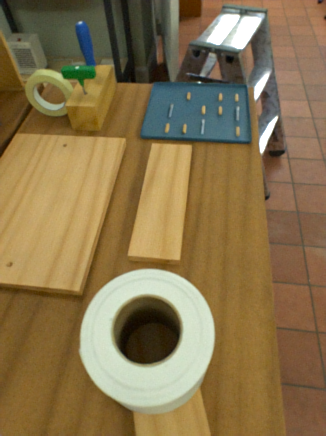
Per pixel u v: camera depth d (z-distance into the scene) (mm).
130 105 832
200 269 532
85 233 566
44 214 598
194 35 2940
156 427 385
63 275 517
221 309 489
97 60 2199
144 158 705
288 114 2145
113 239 577
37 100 787
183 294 377
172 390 316
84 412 413
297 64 2539
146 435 381
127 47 2117
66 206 607
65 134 771
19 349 466
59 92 888
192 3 3112
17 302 511
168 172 650
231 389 421
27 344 470
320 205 1660
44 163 684
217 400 415
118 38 2140
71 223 582
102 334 353
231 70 1209
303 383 1162
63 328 482
